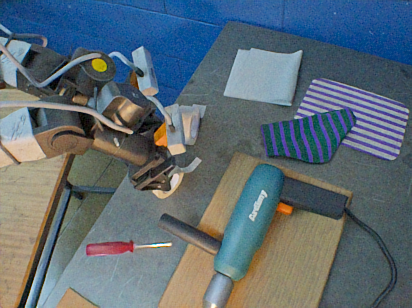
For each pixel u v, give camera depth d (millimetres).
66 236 1603
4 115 919
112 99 465
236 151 727
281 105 801
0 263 692
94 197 1698
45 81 508
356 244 614
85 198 1704
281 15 913
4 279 672
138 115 499
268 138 743
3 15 1609
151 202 705
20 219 742
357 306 558
